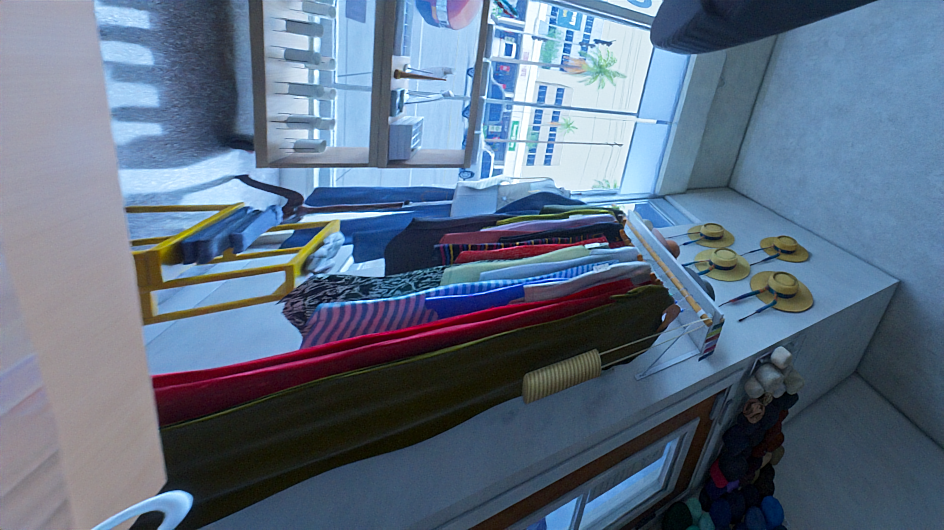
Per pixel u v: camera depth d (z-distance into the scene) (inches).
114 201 9.54
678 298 60.99
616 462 44.01
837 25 115.31
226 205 44.82
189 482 24.72
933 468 72.79
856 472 69.50
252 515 28.22
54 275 8.39
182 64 45.43
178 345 41.66
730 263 79.38
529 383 34.11
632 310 44.52
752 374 57.85
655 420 44.72
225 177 55.67
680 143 125.50
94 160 8.92
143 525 24.65
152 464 11.93
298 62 55.97
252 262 58.21
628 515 50.89
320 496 30.03
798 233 111.71
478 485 32.54
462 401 34.34
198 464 24.68
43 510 8.83
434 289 38.72
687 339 56.03
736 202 134.92
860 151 103.02
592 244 53.64
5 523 8.08
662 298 46.55
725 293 70.91
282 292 41.50
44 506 8.84
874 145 99.51
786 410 62.23
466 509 32.11
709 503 57.99
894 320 89.48
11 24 7.09
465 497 31.50
